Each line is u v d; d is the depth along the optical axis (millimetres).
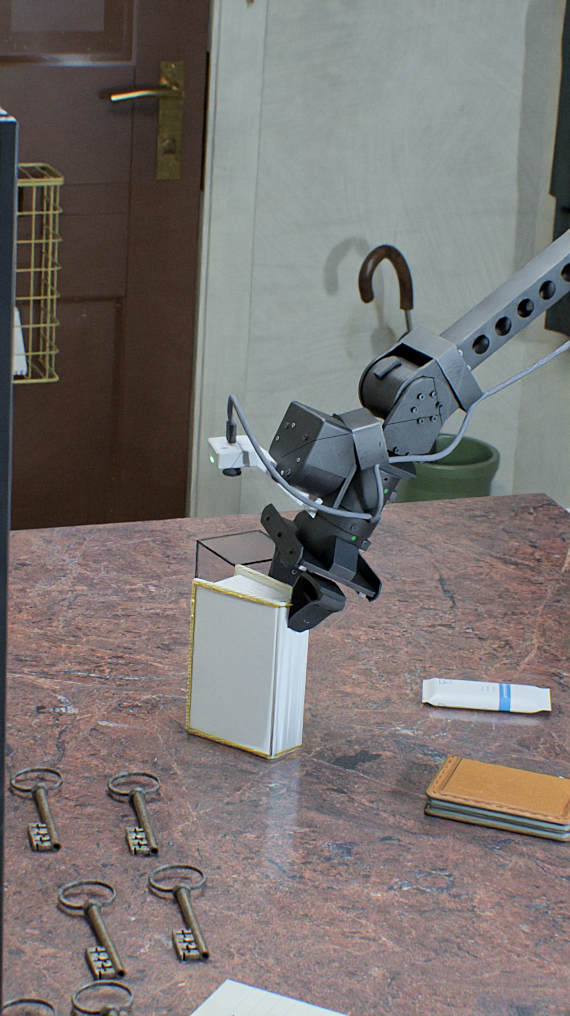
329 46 3968
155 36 3870
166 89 3847
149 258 3998
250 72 3915
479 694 2344
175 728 2265
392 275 4153
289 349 4131
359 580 2170
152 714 2291
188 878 1994
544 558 2742
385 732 2283
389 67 4018
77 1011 1791
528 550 2763
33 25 3797
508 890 2005
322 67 3976
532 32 4090
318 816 2113
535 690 2366
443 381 2145
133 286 4005
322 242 4084
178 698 2329
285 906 1959
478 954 1904
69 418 4049
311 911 1954
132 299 4012
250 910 1950
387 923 1943
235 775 2179
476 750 2257
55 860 2010
